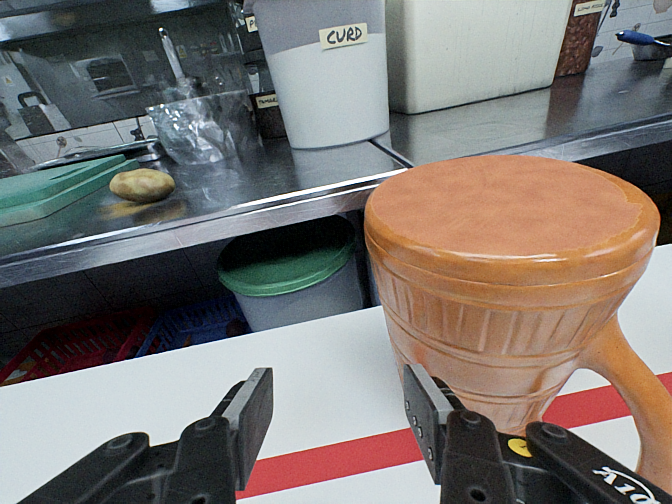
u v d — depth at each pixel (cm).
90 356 115.6
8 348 118.4
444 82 64.6
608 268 9.2
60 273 33.8
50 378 34.6
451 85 65.2
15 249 32.9
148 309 107.4
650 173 126.0
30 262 32.5
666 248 36.1
